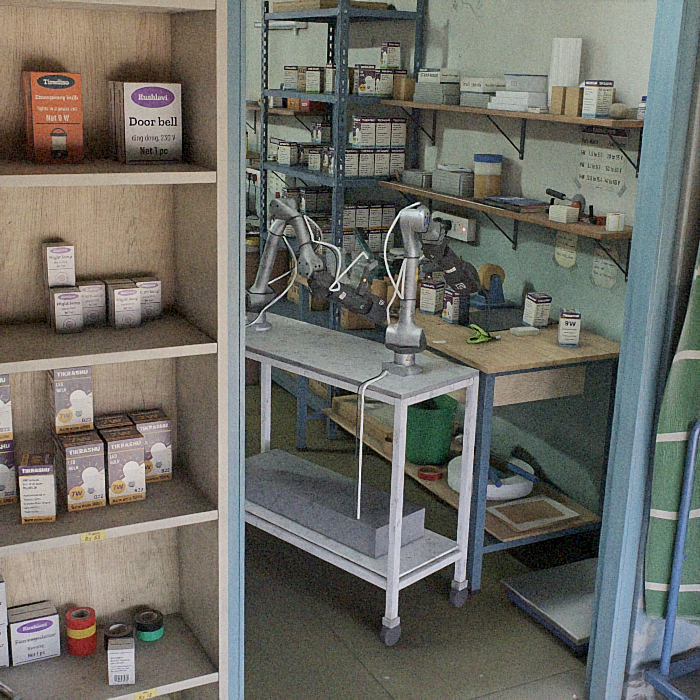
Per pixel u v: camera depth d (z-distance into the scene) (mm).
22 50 1652
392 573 3014
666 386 2467
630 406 2555
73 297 1696
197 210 1710
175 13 1704
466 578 3506
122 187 1781
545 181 3795
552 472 3925
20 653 1846
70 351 1604
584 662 3029
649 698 2807
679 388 2521
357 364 3132
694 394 2517
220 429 1724
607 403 3601
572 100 3328
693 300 2462
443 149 4402
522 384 3338
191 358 1818
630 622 2723
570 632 3029
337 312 4604
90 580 1943
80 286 1741
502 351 3340
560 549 3741
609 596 2698
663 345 2516
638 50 3303
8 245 1719
